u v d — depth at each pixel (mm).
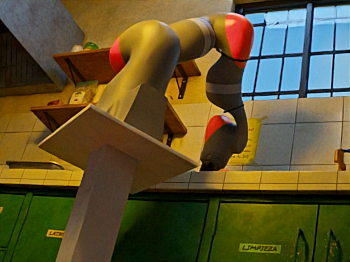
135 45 1547
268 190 1515
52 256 1696
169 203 1646
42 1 2821
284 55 2658
